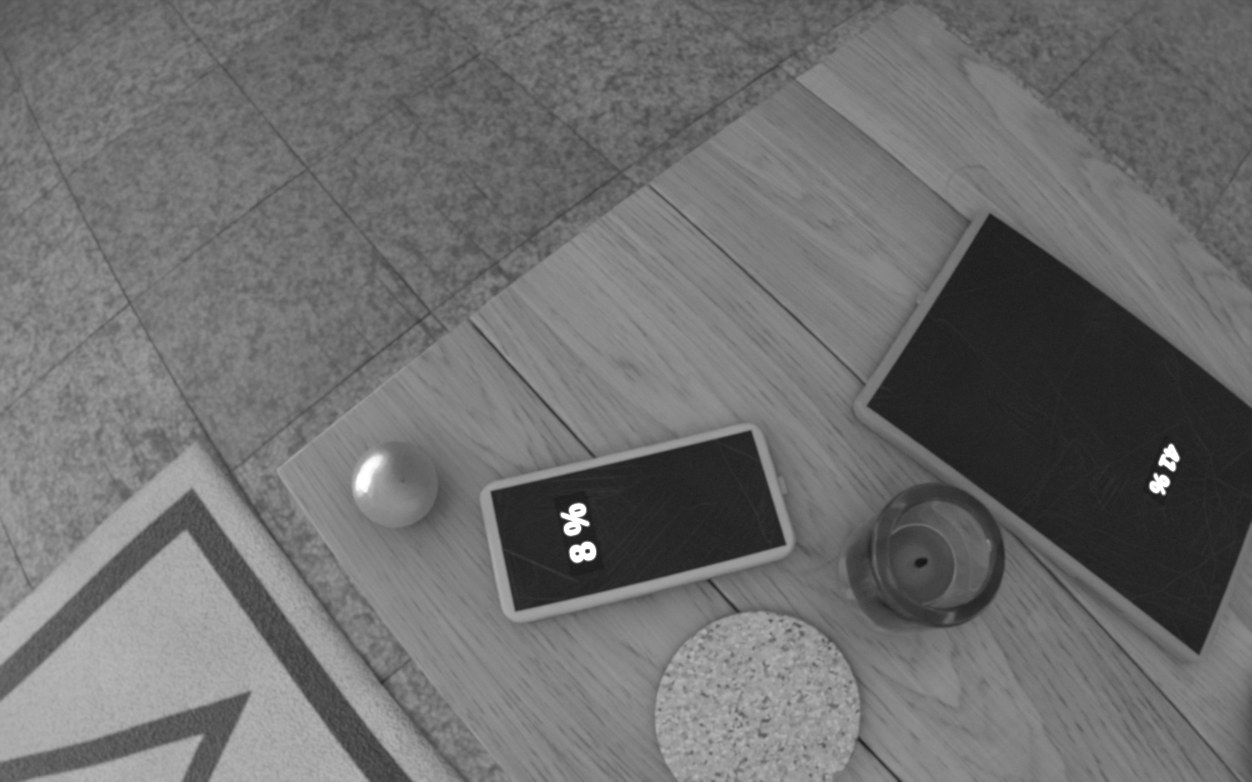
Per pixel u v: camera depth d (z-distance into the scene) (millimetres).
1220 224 952
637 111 1021
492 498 386
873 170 472
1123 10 1123
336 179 990
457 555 387
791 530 377
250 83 1067
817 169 472
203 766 711
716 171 472
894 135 483
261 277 936
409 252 943
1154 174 985
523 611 365
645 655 367
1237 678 345
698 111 1020
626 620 373
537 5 1107
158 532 808
